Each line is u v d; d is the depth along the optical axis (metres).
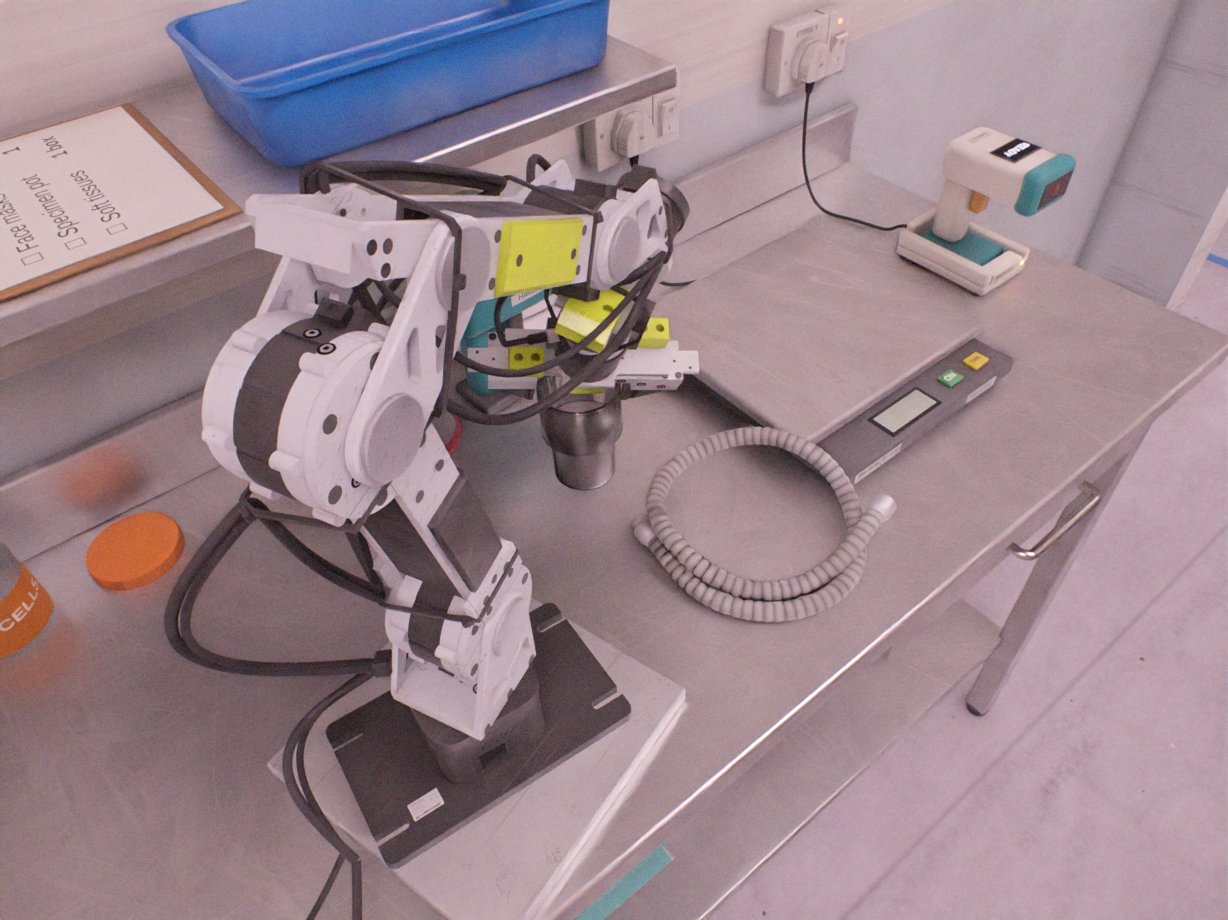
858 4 1.181
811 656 0.739
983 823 1.513
